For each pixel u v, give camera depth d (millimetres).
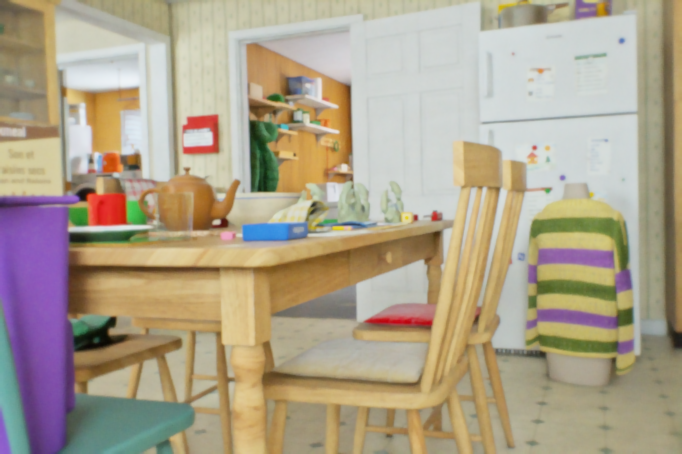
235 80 4831
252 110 6181
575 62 3273
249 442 1057
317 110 7621
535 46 3337
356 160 4463
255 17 4767
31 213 932
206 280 1088
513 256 3417
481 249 1402
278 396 1334
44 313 958
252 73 6208
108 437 1054
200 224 1484
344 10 4524
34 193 1481
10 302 913
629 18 3179
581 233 2848
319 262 1336
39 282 948
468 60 4062
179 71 5013
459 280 1283
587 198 2901
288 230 1183
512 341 3436
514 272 3418
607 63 3222
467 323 1484
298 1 4643
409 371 1318
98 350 1713
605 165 3242
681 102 3415
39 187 1490
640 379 2948
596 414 2485
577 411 2526
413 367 1344
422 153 4240
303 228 1261
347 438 2296
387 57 4325
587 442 2202
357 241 1361
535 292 3077
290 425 2447
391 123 4331
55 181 1518
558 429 2333
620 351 2800
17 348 922
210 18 4899
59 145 1525
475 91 4048
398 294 4353
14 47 3476
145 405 1221
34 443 947
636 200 3200
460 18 4075
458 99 4106
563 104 3301
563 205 2898
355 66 4437
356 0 4491
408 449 2179
